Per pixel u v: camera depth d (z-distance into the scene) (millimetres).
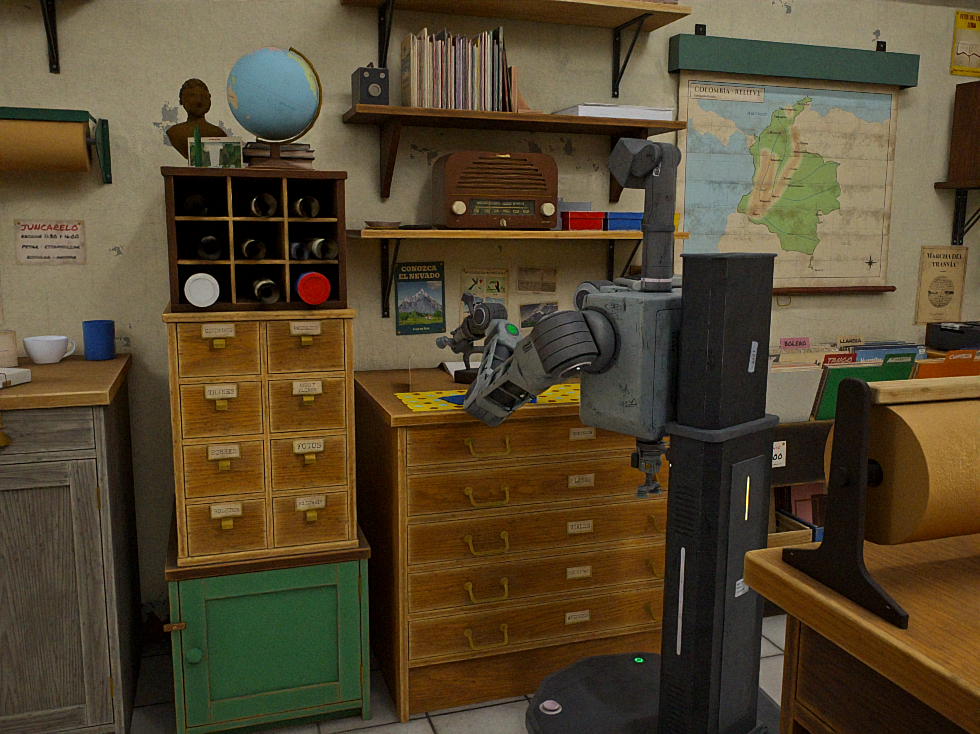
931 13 3183
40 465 1903
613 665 2007
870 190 3185
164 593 2622
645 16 2615
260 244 1971
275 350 2012
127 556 2285
